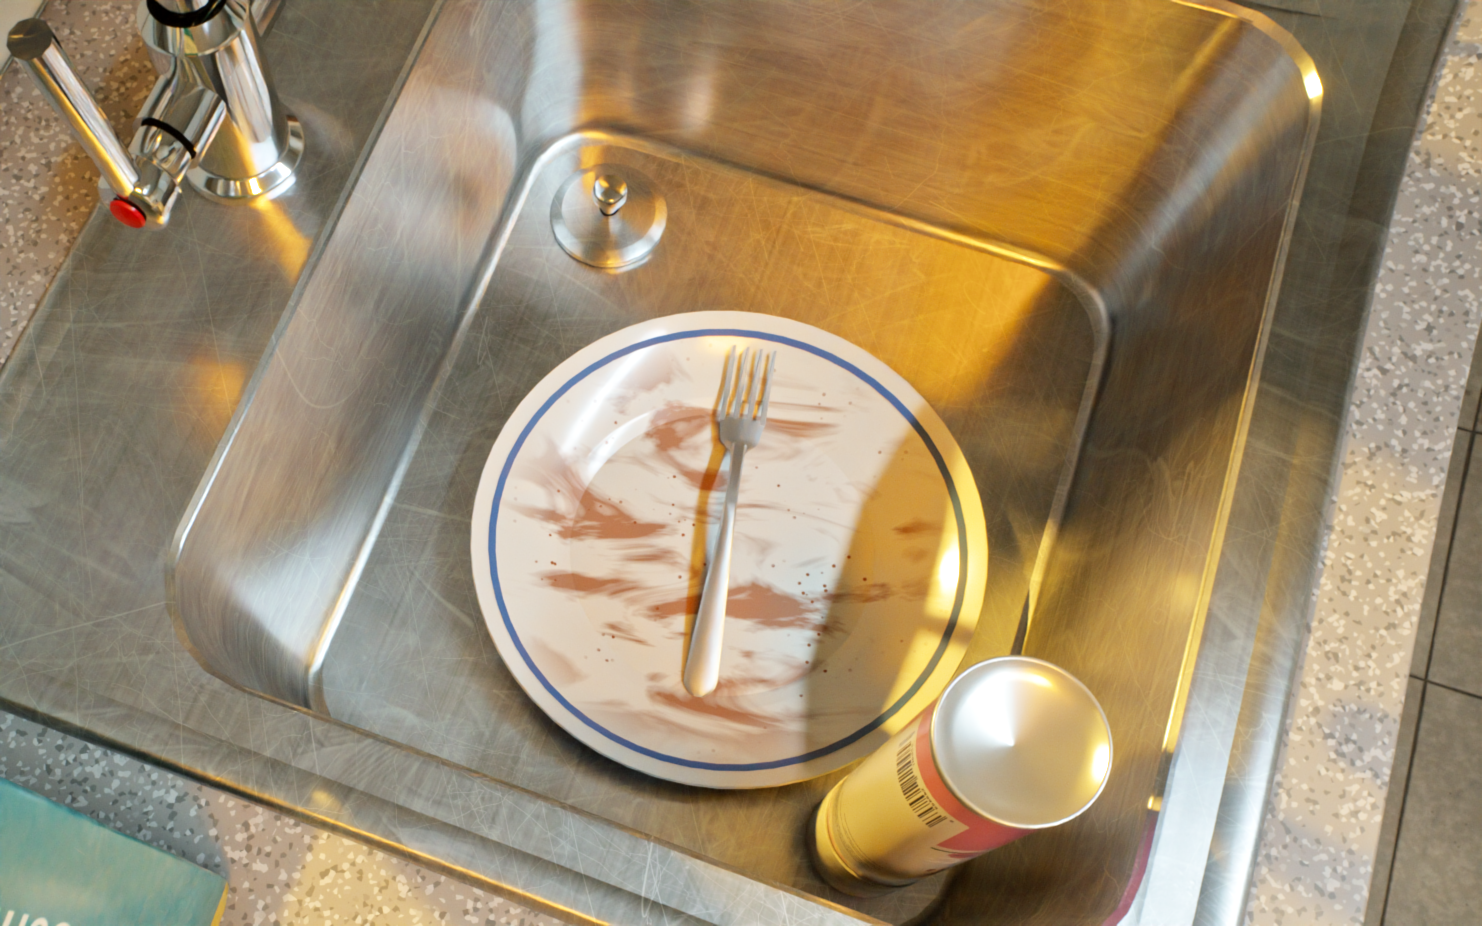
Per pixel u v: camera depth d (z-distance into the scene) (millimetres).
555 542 638
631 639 625
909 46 600
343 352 553
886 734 589
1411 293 487
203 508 476
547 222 706
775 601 629
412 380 646
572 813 432
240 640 533
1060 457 655
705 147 706
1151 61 560
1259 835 423
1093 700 390
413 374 644
